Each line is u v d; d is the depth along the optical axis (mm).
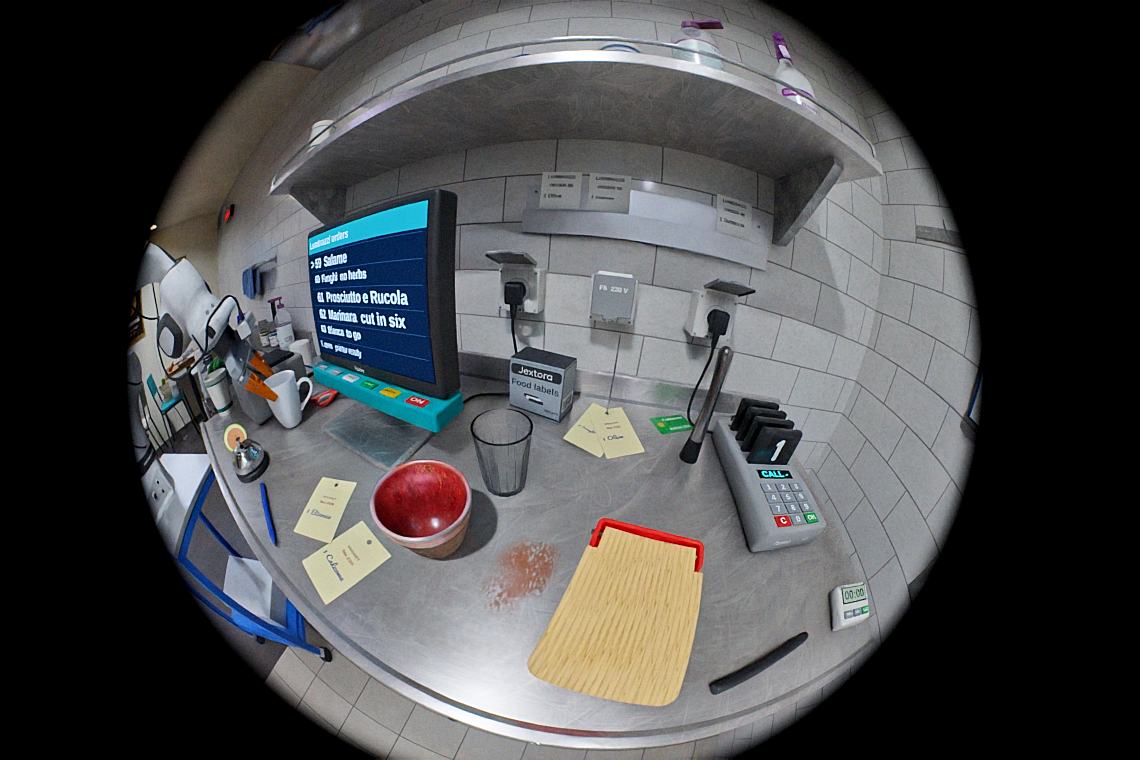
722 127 228
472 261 545
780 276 401
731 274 434
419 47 284
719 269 437
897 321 238
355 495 272
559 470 378
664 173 389
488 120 313
